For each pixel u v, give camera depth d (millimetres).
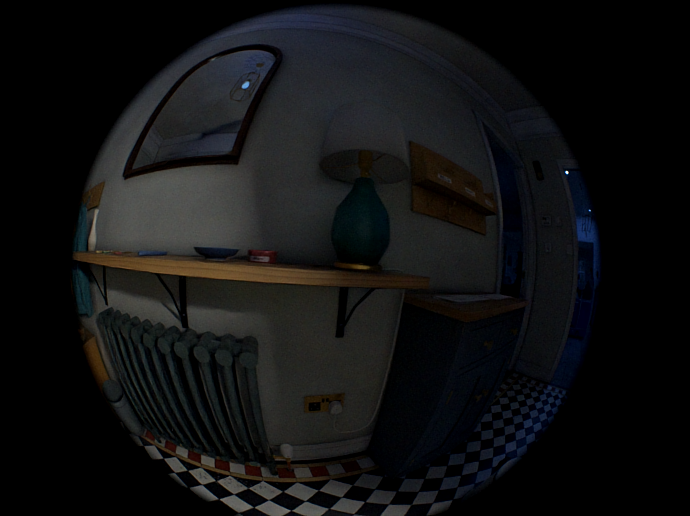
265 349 592
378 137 407
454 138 791
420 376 553
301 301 618
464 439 606
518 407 668
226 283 547
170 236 476
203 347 405
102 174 242
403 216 704
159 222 456
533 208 1205
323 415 668
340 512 251
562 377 525
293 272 372
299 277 375
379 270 496
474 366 484
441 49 582
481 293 807
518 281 1908
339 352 666
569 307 695
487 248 887
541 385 721
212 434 406
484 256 880
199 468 302
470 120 858
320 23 471
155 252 367
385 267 694
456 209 776
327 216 624
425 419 473
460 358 448
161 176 435
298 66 528
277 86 522
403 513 179
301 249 607
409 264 723
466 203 763
